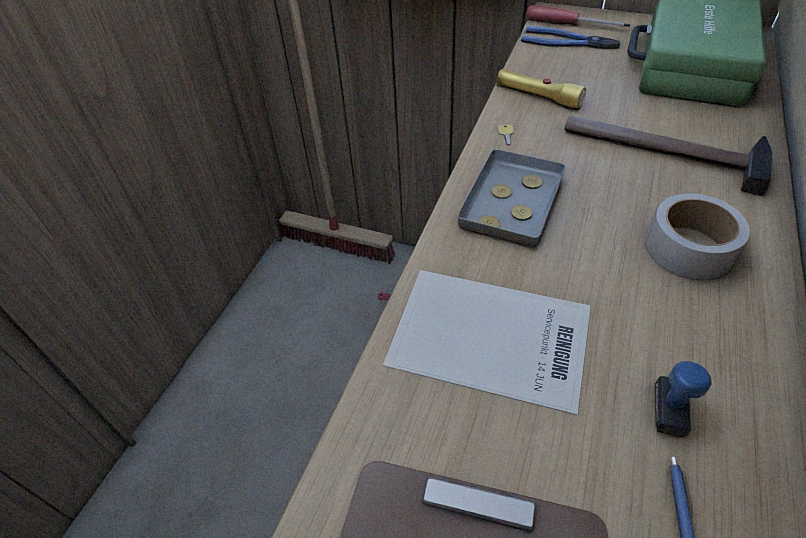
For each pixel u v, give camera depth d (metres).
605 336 0.620
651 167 0.811
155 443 1.476
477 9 1.256
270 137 1.762
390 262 1.865
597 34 1.087
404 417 0.564
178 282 1.517
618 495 0.505
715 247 0.638
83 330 1.245
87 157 1.145
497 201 0.771
